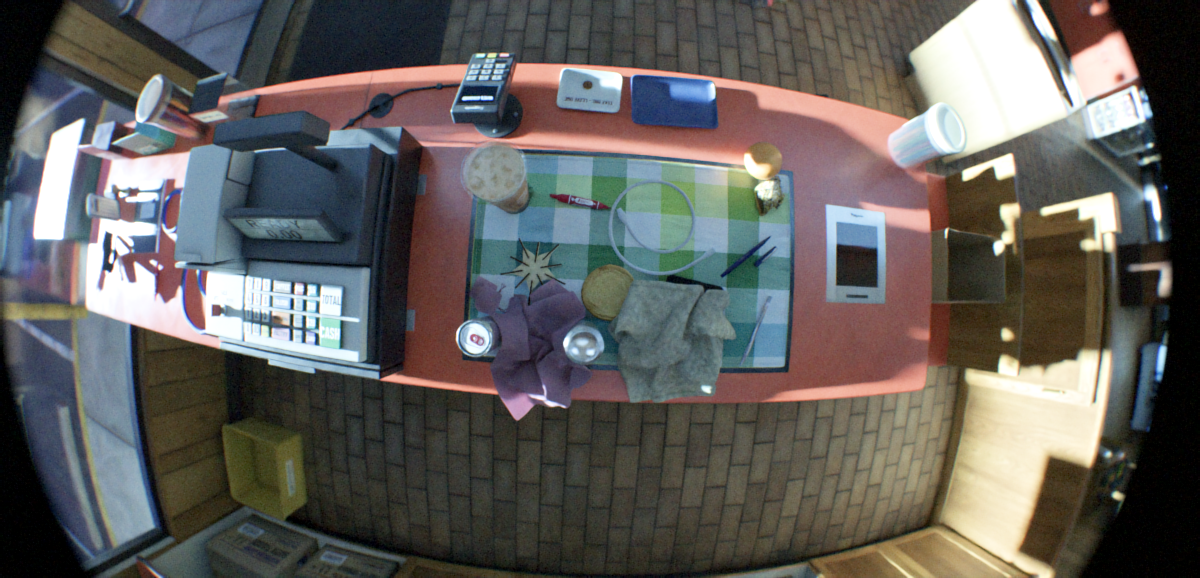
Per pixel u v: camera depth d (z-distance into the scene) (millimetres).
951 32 1278
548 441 1622
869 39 1753
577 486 1609
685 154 759
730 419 1629
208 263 526
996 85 1163
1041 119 982
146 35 822
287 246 568
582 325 611
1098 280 758
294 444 1537
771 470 1613
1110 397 1607
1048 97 900
